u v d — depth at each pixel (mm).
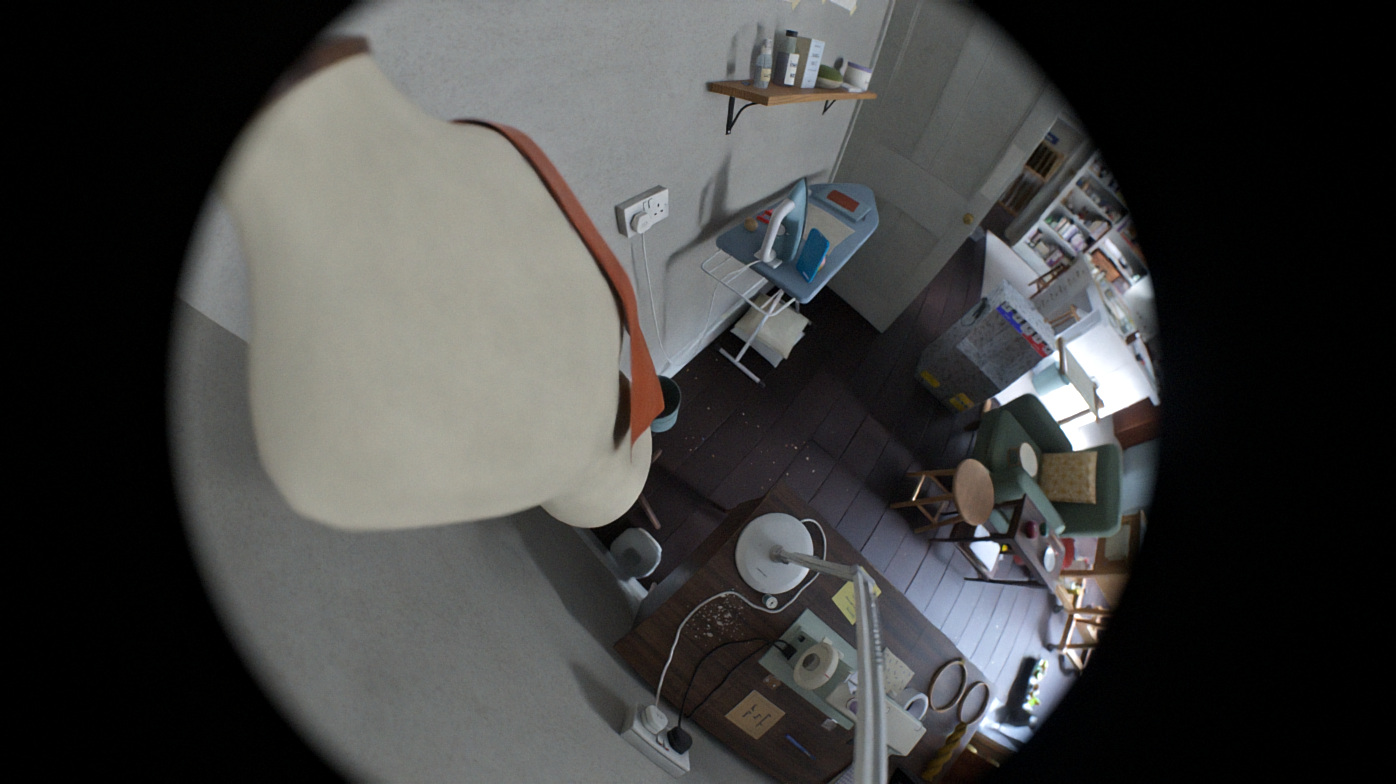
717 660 532
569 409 187
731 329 1809
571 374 188
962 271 2167
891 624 525
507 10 182
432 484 117
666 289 1042
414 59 165
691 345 1570
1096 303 983
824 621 553
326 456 74
